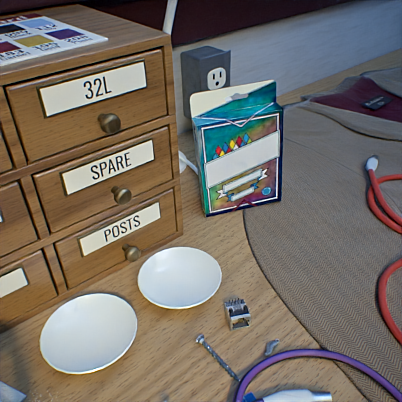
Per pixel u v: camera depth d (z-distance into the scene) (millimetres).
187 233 470
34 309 378
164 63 349
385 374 325
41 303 378
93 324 369
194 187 544
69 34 337
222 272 420
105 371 335
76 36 332
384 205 479
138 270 425
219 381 326
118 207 387
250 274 417
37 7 416
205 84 596
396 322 363
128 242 415
